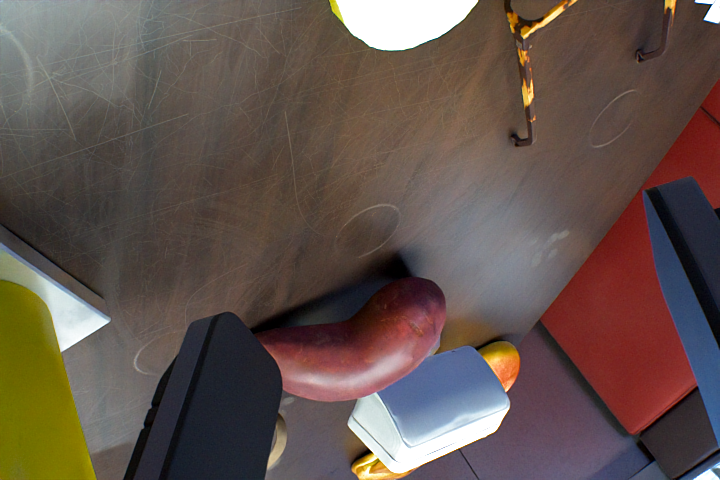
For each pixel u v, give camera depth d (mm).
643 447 1287
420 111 358
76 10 215
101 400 428
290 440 682
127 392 437
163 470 79
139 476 80
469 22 321
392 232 447
